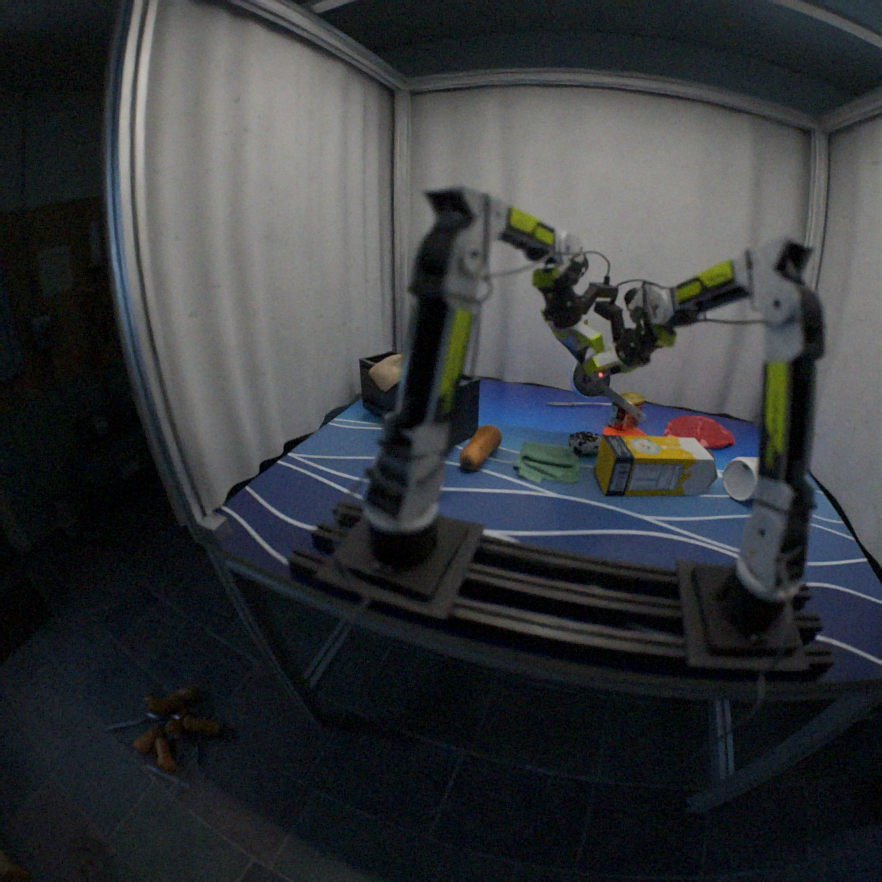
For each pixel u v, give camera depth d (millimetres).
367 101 821
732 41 951
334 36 540
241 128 508
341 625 1137
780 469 334
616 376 1159
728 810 631
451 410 465
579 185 922
